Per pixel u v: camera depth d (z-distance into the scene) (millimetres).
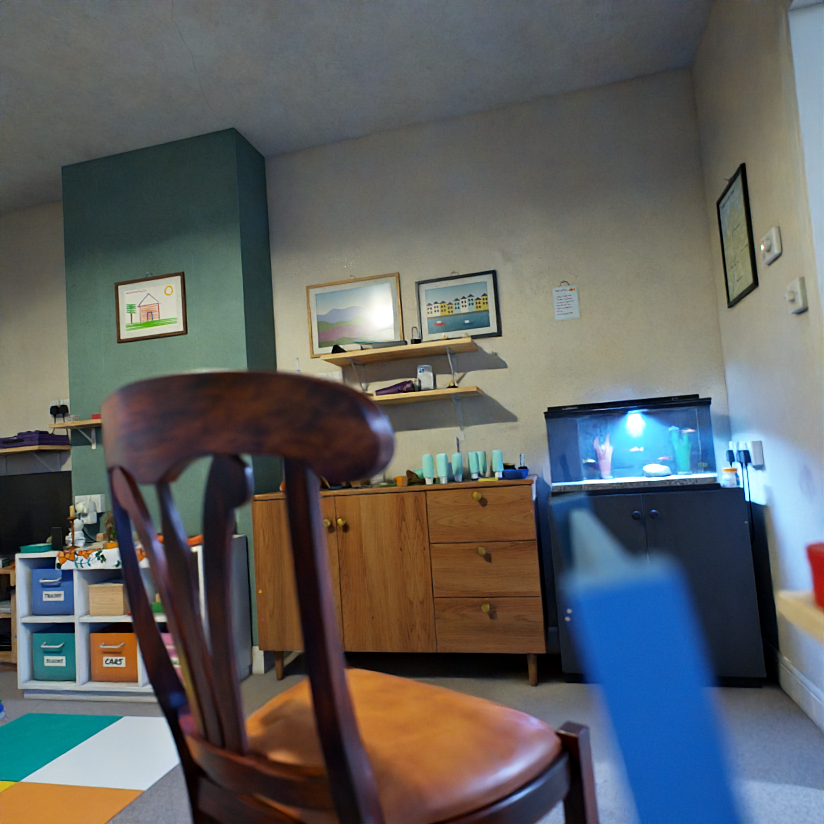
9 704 2482
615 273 2625
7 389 3438
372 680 1069
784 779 1547
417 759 793
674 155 2588
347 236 2955
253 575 2663
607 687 190
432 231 2845
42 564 2664
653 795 185
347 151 2978
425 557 2334
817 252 1535
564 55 2464
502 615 2248
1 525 3188
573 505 521
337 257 2963
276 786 694
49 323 3387
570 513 521
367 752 811
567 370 2655
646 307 2585
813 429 1677
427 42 2328
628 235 2619
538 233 2718
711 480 2160
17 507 3168
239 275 2757
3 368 3453
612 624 190
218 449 641
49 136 2779
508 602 2245
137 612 886
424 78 2545
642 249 2601
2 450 3113
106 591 2471
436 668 2529
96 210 2978
